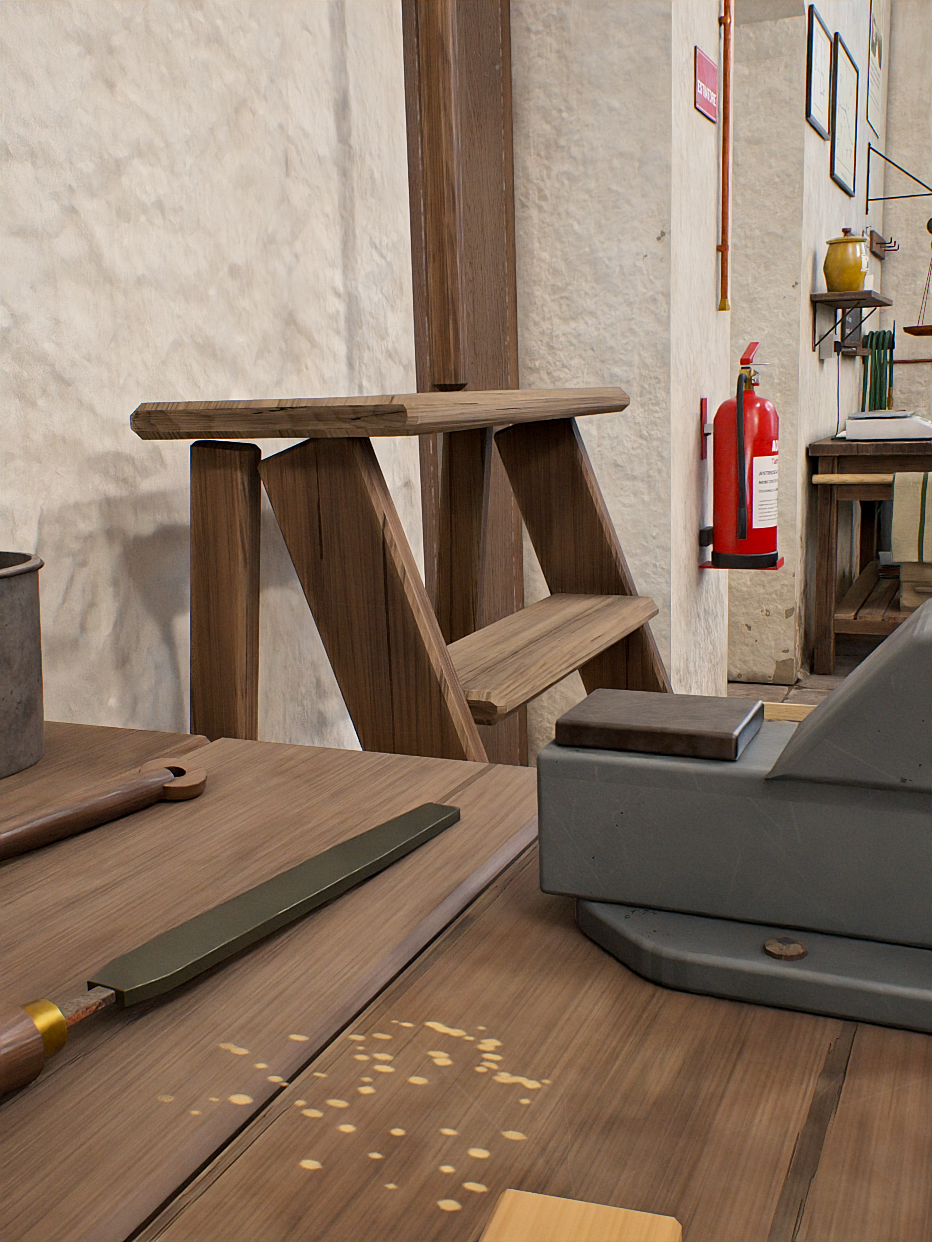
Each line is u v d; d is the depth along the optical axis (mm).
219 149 1115
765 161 4042
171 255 1059
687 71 2599
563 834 439
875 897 399
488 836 547
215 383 1126
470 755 870
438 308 1292
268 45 1179
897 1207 298
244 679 936
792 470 4185
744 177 4076
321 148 1276
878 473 4274
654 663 1276
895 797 391
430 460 2786
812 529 4556
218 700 945
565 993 404
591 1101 344
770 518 2821
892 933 399
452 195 1270
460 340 1299
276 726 1245
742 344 4172
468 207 2641
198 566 930
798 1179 309
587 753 433
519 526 2770
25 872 524
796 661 4357
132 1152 328
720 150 2914
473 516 1324
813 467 4509
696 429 2832
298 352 1252
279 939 451
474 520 1325
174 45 1052
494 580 2776
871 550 5621
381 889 493
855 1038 372
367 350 1384
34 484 923
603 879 436
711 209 2860
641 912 431
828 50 4277
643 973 411
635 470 2664
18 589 650
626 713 445
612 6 2510
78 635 974
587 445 2696
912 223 6180
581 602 1236
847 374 5274
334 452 866
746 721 432
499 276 2642
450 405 869
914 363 6292
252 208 1167
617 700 463
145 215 1026
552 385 2701
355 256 1350
